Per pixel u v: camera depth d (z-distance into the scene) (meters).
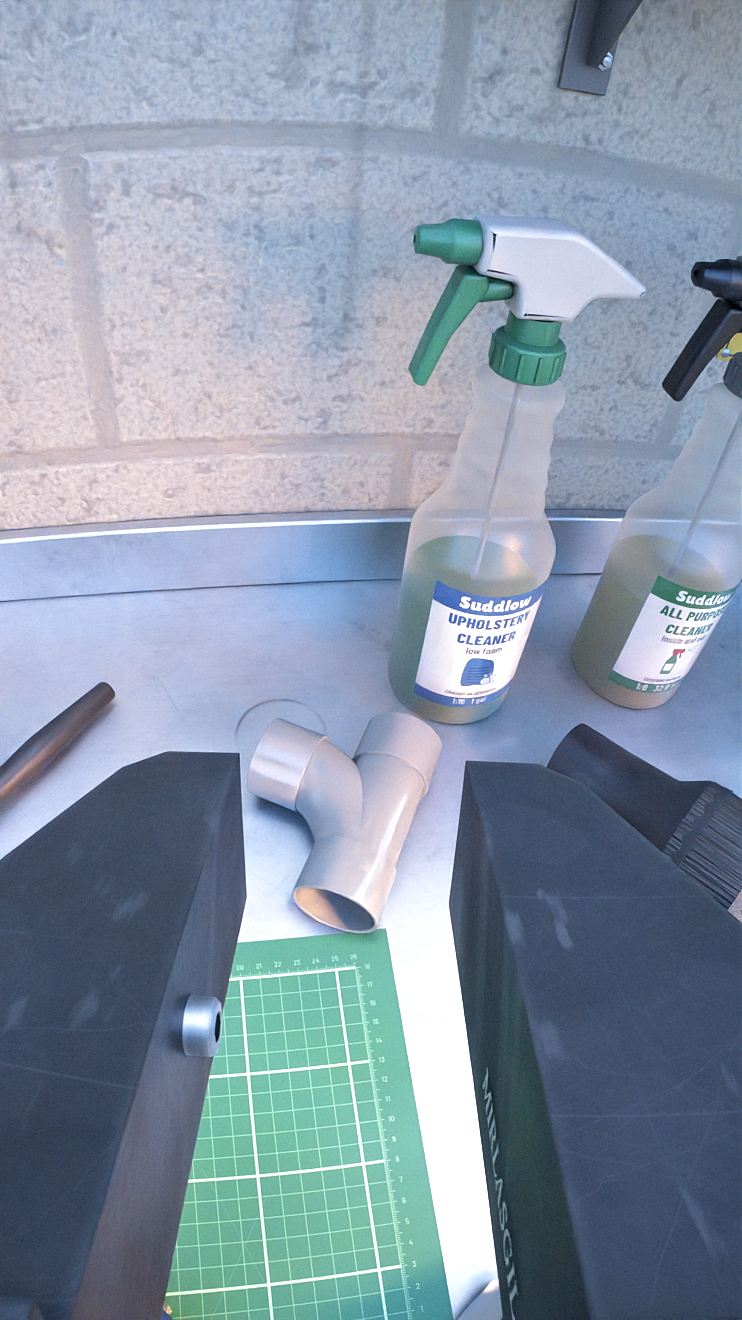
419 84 0.307
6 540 0.481
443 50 0.295
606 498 0.549
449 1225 0.286
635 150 0.341
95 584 0.525
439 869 0.410
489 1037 0.070
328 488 0.510
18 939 0.062
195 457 0.474
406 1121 0.315
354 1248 0.275
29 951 0.060
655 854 0.077
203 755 0.096
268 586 0.552
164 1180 0.054
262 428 0.464
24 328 0.381
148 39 0.275
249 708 0.475
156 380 0.425
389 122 0.322
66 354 0.400
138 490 0.487
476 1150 0.310
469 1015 0.082
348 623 0.532
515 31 0.290
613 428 0.498
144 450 0.463
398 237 0.375
